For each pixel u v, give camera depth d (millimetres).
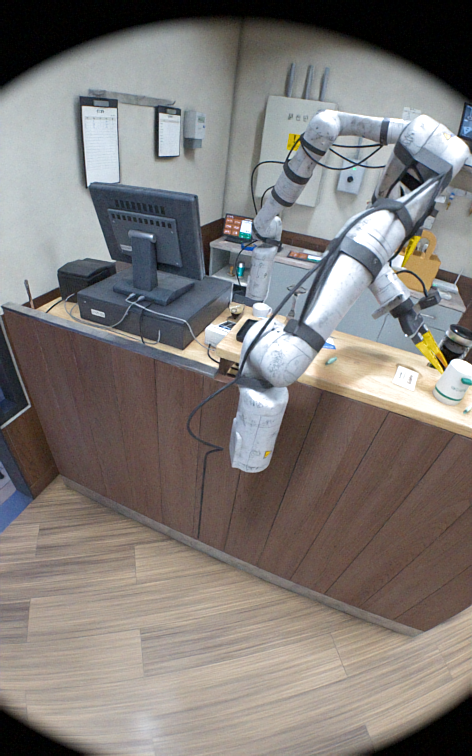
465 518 810
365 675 1170
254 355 548
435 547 914
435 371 822
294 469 950
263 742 980
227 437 982
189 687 1106
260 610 1346
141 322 1060
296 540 1158
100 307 1091
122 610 1290
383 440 775
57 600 1282
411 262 1984
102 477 1461
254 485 1066
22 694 994
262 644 1244
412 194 474
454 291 2135
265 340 534
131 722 993
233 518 1232
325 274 488
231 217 2408
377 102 1792
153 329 1058
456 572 942
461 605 1029
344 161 2016
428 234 1851
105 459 1352
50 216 1183
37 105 934
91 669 1110
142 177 1579
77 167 1205
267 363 527
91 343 975
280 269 2289
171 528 1488
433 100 1652
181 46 1400
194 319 1065
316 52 1728
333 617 1342
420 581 1033
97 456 1365
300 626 1307
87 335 962
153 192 886
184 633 1250
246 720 1036
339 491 931
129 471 1331
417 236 923
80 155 1193
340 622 1328
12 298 1161
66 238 1295
